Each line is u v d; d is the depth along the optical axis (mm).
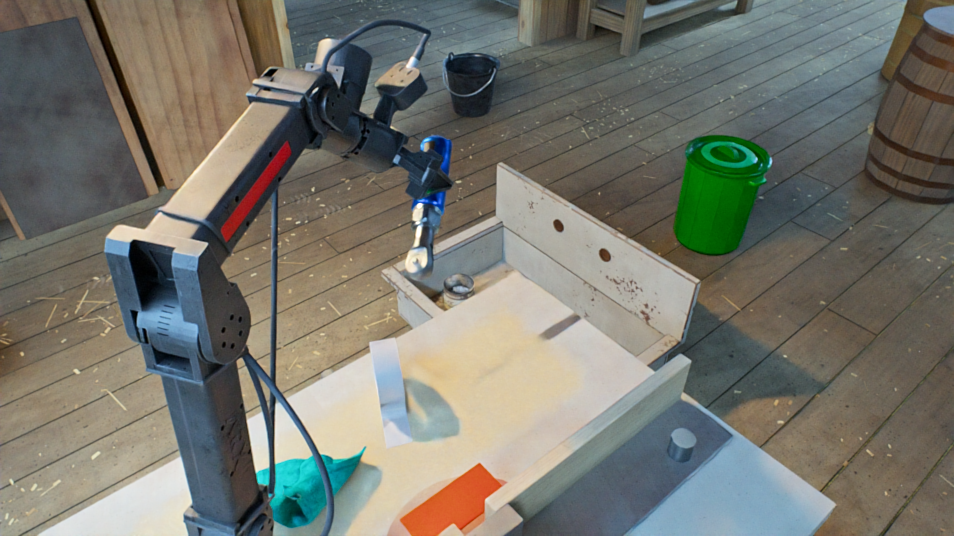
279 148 616
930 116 2742
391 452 910
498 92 3915
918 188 2928
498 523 733
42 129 2706
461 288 2275
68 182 2829
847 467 1920
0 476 1917
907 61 2811
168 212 542
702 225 2614
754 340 2320
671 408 952
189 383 577
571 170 3220
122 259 523
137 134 3111
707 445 903
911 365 2224
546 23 4460
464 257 2372
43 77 2648
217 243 551
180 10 2867
